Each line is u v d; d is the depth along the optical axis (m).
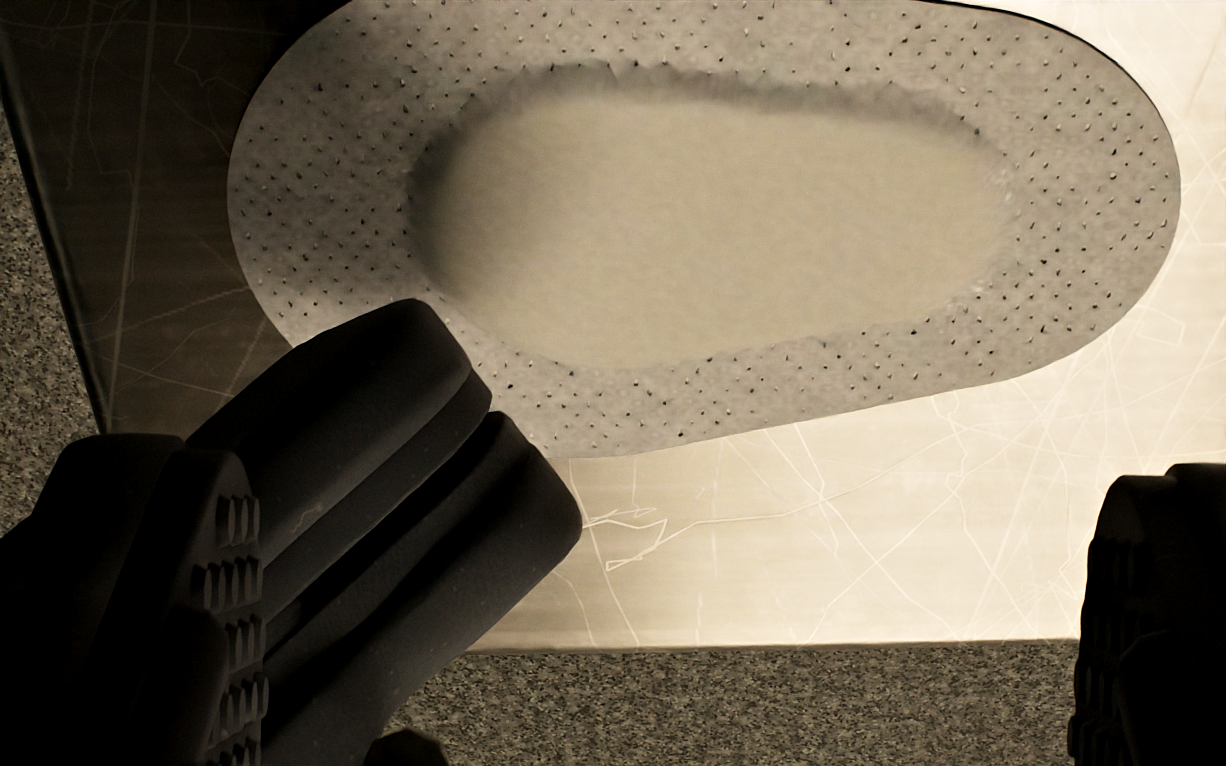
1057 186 0.221
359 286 0.233
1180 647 0.134
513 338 0.235
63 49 0.216
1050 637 0.263
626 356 0.235
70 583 0.137
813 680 1.679
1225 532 0.144
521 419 0.244
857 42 0.212
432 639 0.195
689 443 0.245
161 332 0.239
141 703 0.128
